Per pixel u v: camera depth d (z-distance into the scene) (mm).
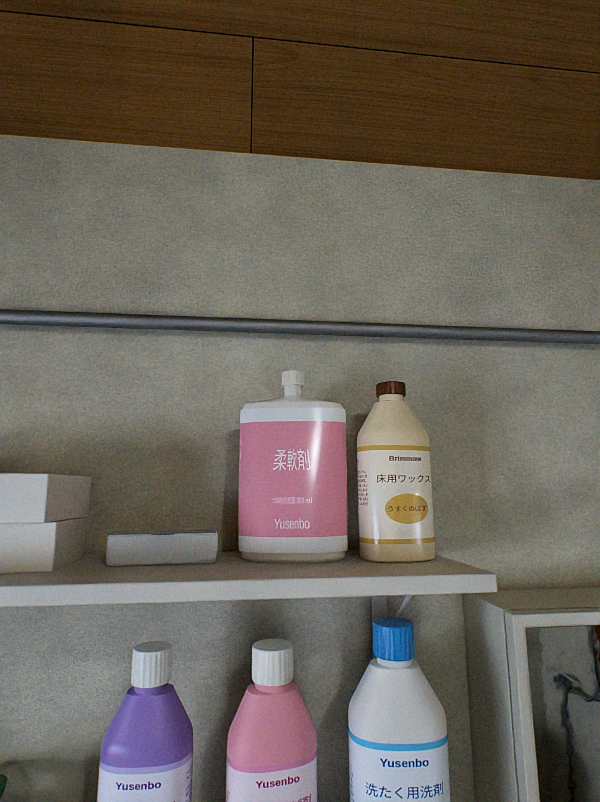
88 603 417
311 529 535
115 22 548
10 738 579
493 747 580
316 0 525
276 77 622
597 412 749
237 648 626
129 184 729
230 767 472
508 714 549
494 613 583
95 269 698
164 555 520
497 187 804
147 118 690
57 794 574
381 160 779
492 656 586
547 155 769
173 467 659
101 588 420
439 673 650
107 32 560
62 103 662
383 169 785
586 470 729
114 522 637
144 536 521
